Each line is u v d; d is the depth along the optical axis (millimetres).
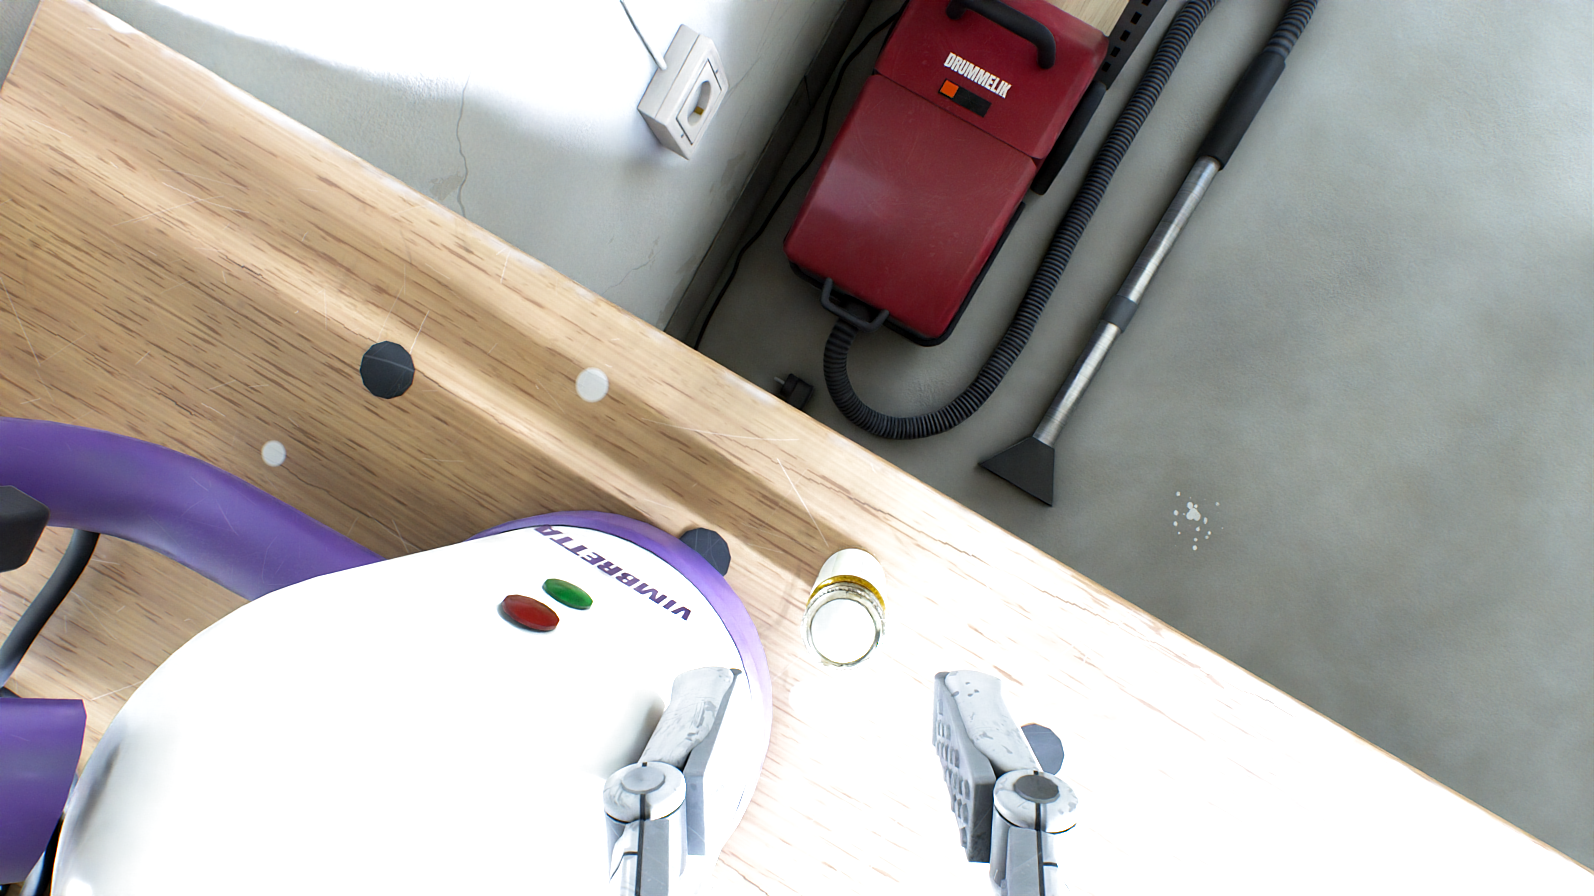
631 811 102
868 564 202
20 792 112
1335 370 1043
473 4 429
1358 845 222
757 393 232
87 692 256
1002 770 112
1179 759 226
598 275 755
